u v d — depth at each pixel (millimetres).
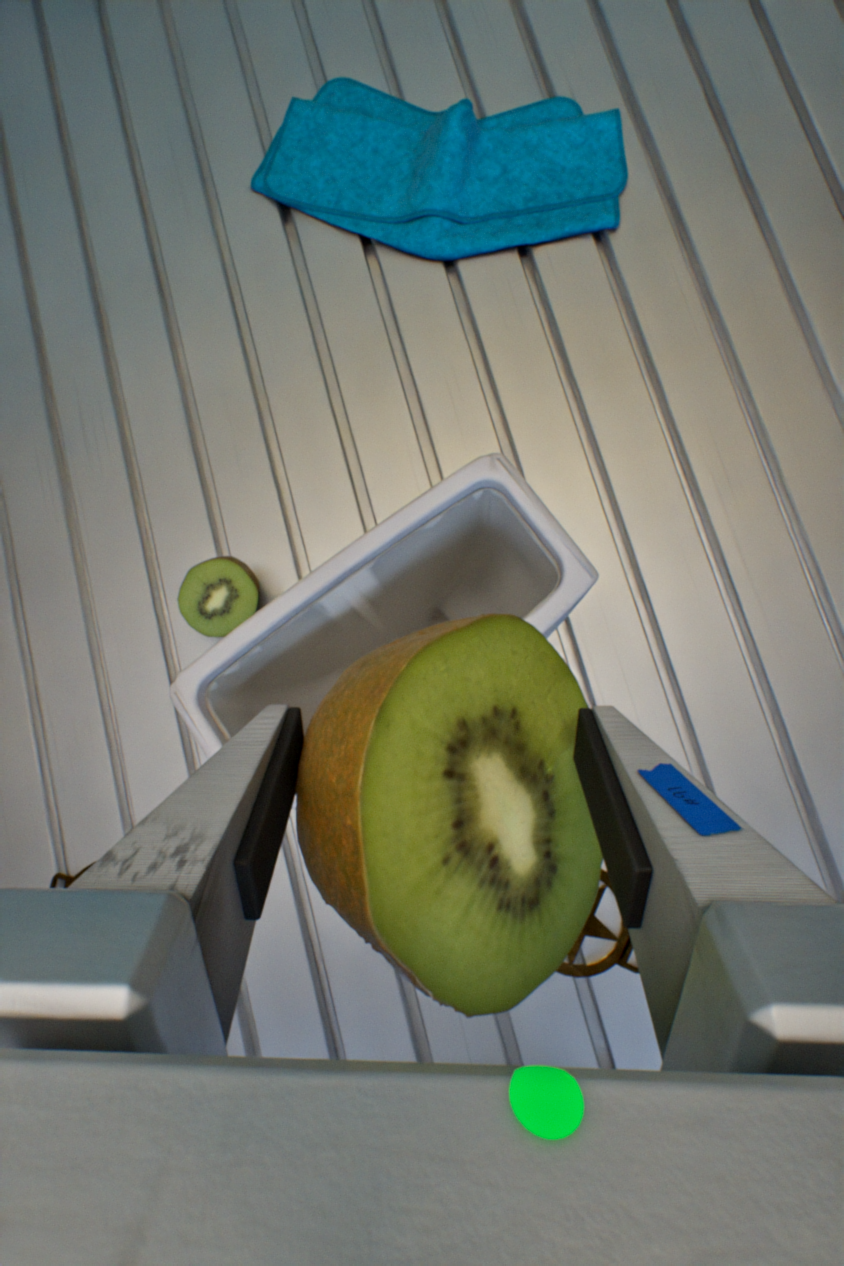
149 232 537
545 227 478
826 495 436
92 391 512
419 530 256
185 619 446
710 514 443
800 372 449
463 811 88
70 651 483
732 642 430
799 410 446
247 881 75
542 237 479
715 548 445
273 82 532
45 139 551
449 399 476
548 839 101
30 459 510
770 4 491
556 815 103
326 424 485
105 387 511
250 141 527
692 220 474
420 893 83
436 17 523
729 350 463
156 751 465
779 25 487
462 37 518
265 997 433
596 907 413
